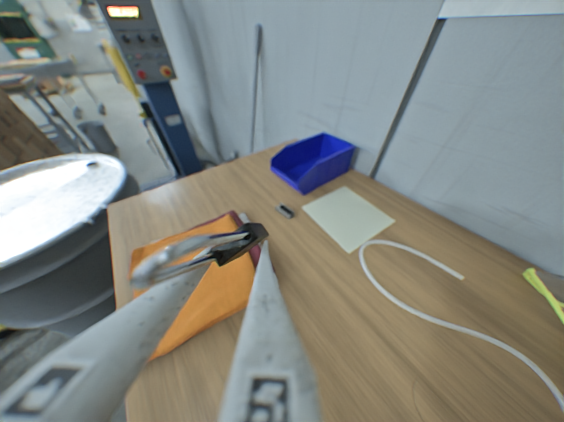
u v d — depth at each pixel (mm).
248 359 69
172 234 462
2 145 1003
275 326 83
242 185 600
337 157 544
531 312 327
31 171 786
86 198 656
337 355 289
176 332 291
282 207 502
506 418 240
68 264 555
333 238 445
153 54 1101
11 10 5252
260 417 54
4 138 1043
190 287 121
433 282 367
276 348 73
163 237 456
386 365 279
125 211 523
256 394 59
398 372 274
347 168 626
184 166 1700
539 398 253
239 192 575
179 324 301
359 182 602
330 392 260
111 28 957
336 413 246
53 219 585
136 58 1069
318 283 369
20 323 616
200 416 246
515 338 301
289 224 480
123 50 1023
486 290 355
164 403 255
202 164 1890
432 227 466
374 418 242
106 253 638
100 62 7191
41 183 723
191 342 303
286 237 451
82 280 608
